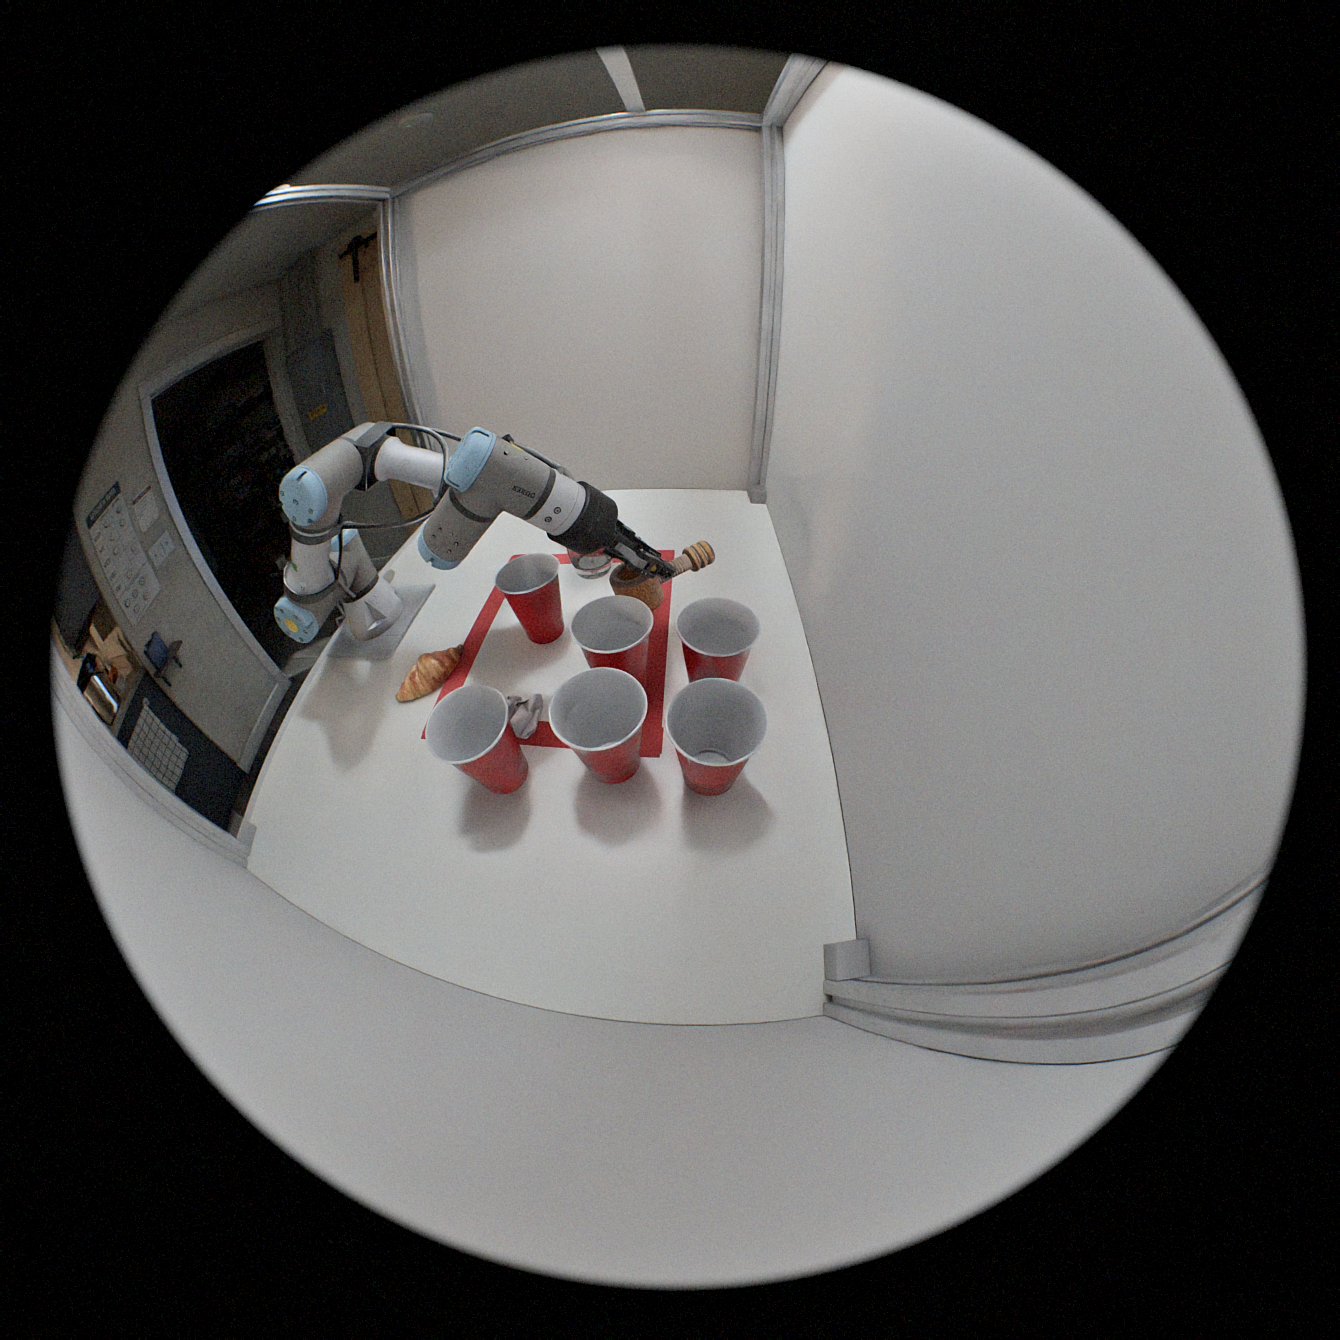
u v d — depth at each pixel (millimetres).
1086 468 90
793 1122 70
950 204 68
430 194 233
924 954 194
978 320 121
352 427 1432
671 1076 132
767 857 375
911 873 243
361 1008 108
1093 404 71
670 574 504
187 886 72
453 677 537
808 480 539
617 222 413
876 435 305
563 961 301
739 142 220
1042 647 139
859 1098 78
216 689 976
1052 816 120
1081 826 99
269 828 336
